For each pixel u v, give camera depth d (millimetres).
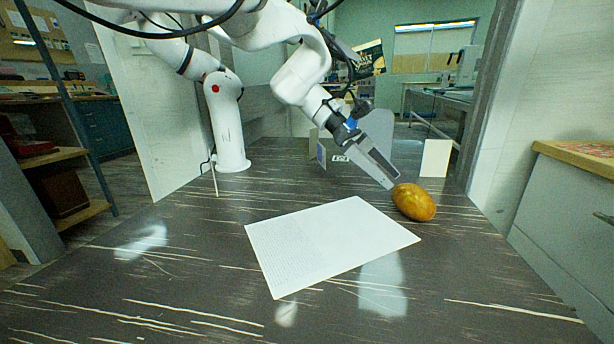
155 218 556
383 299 337
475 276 370
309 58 463
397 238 461
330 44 600
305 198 626
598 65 637
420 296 339
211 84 709
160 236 491
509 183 787
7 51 3050
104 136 3448
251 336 294
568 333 293
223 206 599
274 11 351
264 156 971
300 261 412
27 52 3205
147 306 339
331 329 299
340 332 295
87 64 3835
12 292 378
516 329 296
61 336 308
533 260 708
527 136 725
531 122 709
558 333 293
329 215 545
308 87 494
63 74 3556
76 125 1749
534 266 704
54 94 3304
